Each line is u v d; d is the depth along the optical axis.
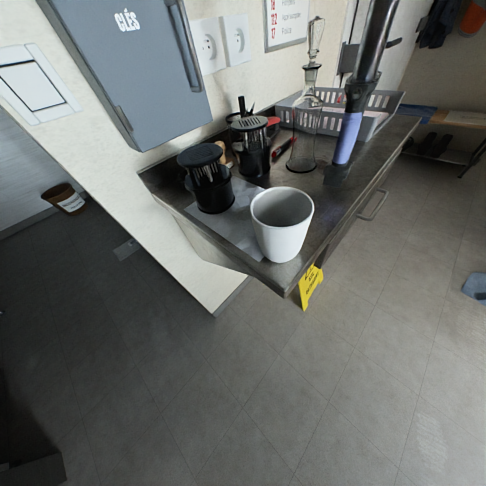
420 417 0.781
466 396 0.806
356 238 1.418
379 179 0.478
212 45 0.418
